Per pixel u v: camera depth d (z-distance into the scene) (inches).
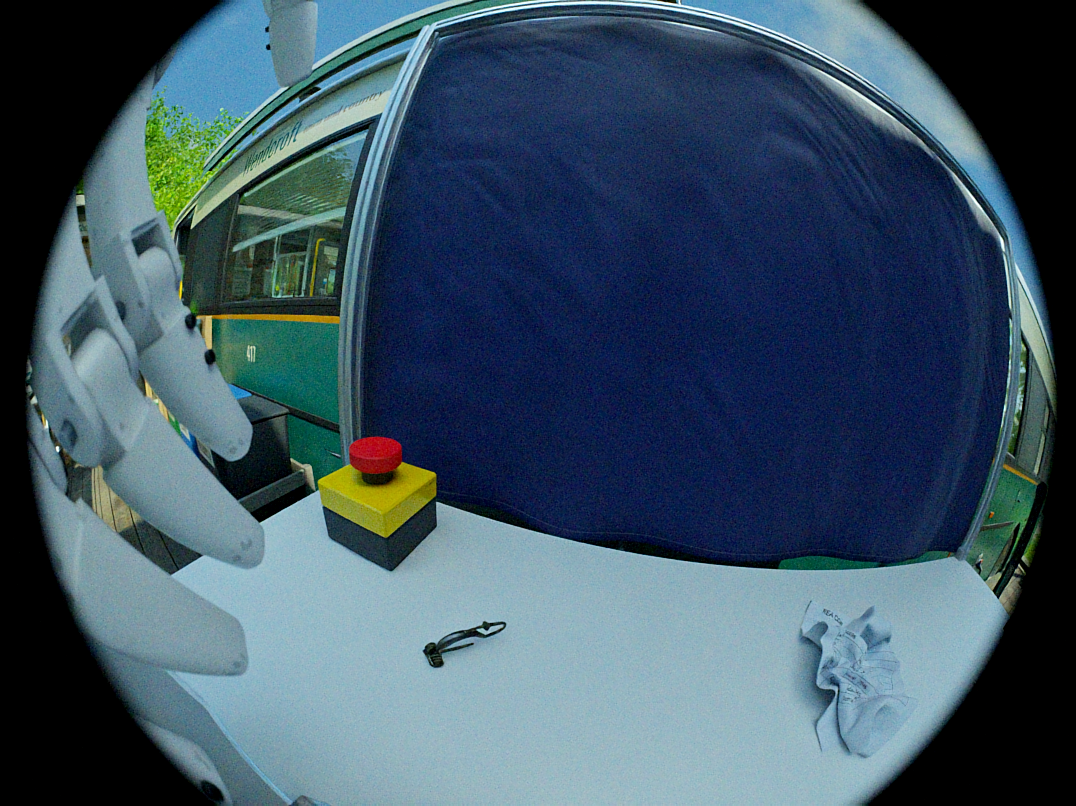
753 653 5.35
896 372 6.82
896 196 4.89
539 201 8.86
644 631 6.58
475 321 10.11
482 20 6.27
